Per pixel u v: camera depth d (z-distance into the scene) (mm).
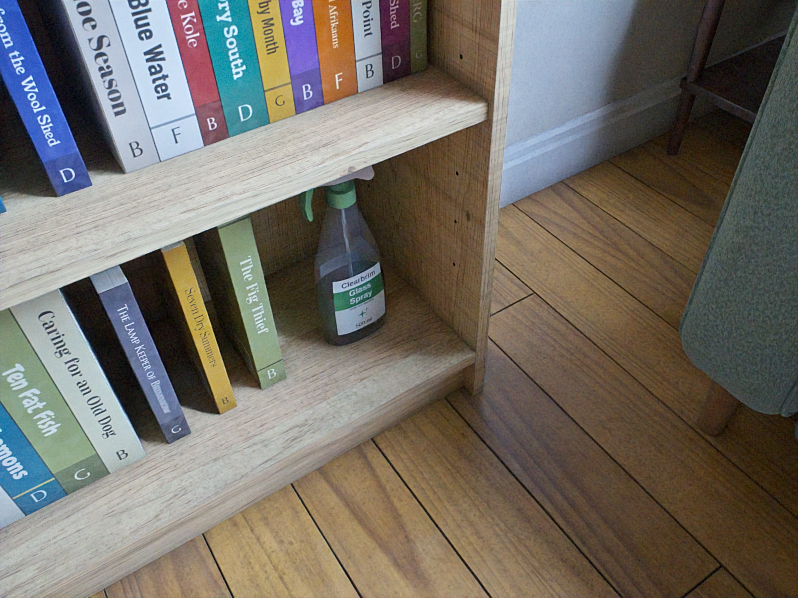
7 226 523
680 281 1071
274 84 593
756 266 625
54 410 668
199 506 736
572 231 1164
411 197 842
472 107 623
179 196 543
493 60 601
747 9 1302
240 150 586
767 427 880
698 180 1252
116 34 499
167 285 716
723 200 1209
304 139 595
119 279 630
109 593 759
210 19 530
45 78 490
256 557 782
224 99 575
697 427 883
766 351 656
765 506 804
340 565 774
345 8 588
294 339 894
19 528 721
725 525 790
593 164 1292
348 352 876
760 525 788
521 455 863
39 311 596
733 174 1261
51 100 501
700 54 1168
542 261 1114
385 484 841
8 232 518
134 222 522
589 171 1283
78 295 833
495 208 717
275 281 973
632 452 861
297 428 797
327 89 625
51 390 652
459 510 814
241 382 848
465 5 602
